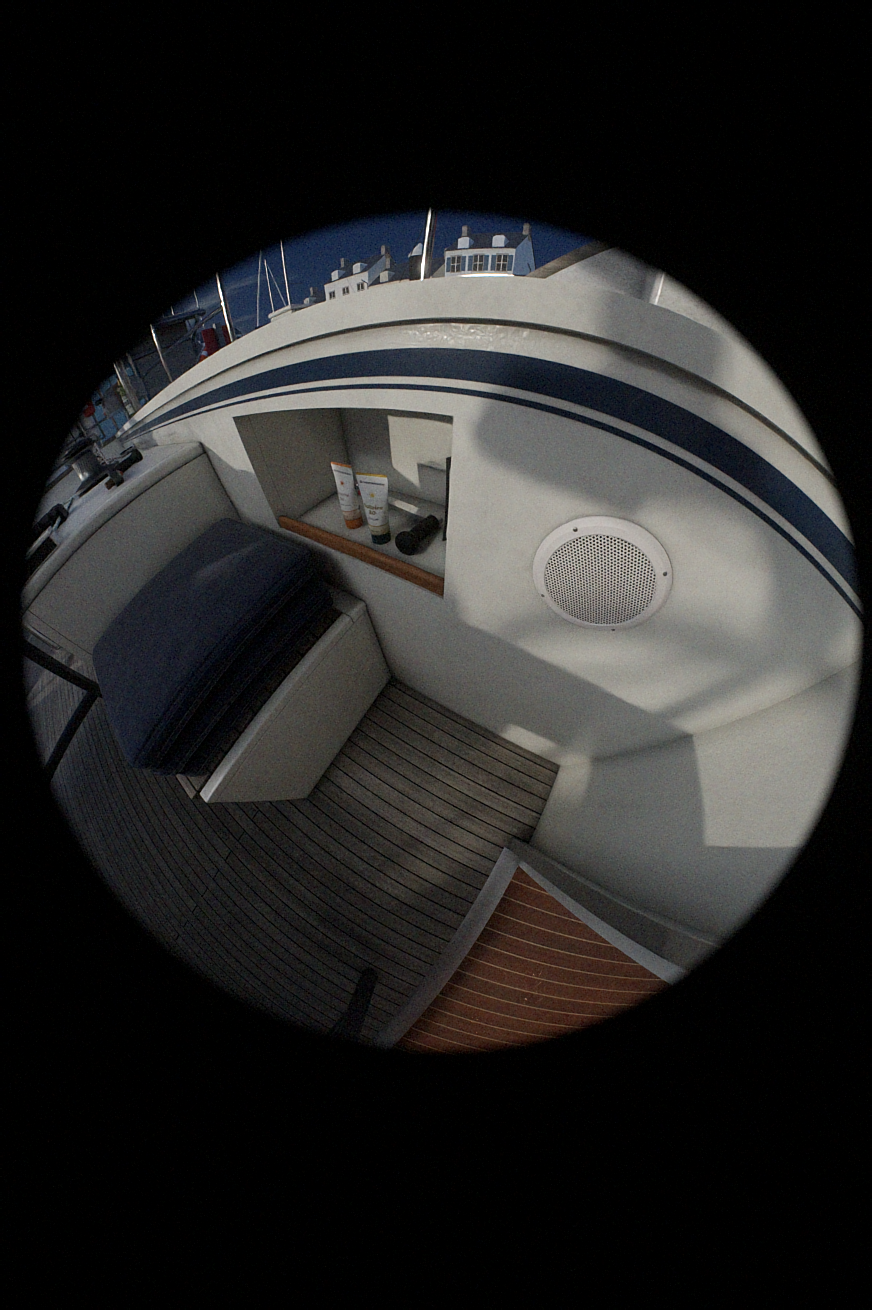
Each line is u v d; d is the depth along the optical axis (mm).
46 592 182
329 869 574
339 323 130
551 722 544
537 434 163
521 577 287
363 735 817
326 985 344
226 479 457
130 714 232
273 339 152
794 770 114
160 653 291
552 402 139
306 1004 284
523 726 651
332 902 516
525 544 251
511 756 796
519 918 507
